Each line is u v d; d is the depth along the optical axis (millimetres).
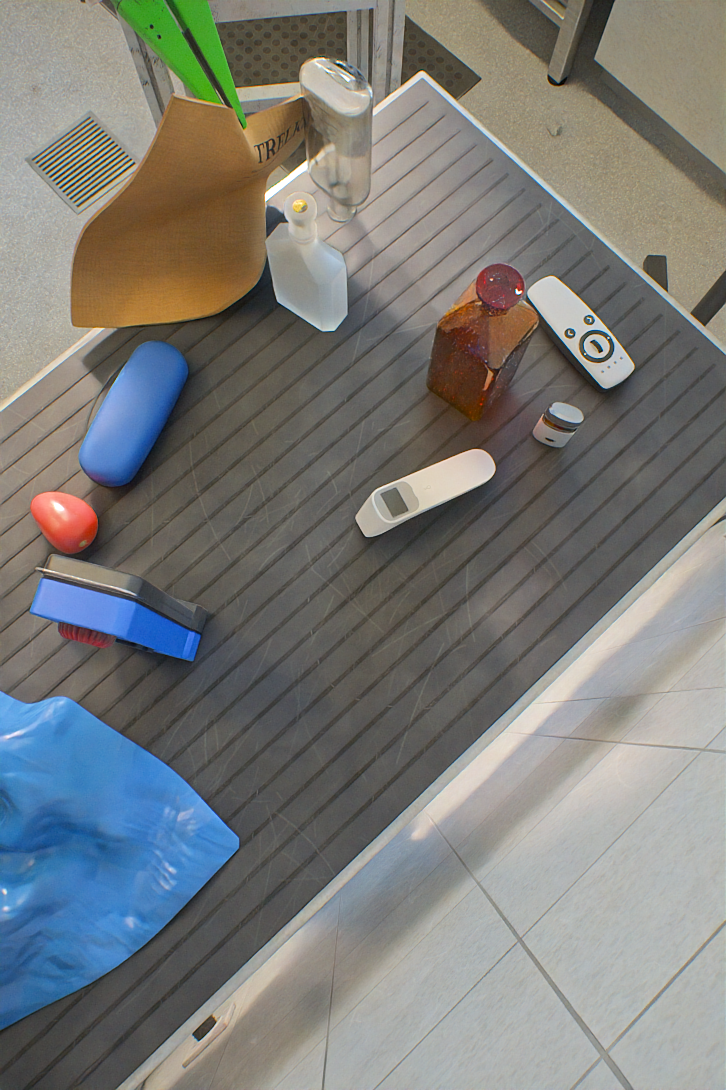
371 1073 579
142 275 827
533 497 794
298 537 785
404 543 785
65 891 689
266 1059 833
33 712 717
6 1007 685
